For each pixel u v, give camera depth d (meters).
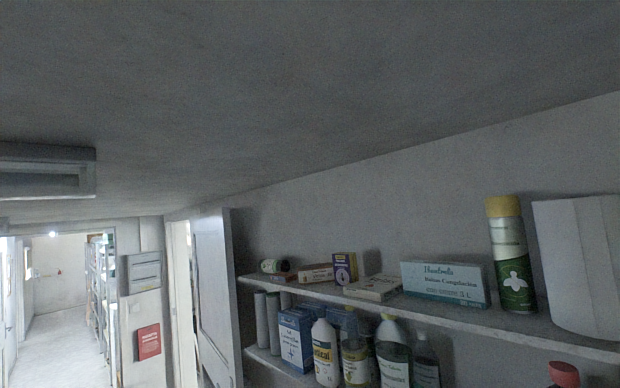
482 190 0.711
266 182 1.310
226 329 1.404
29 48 0.253
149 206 1.900
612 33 0.330
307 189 1.219
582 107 0.572
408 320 0.867
